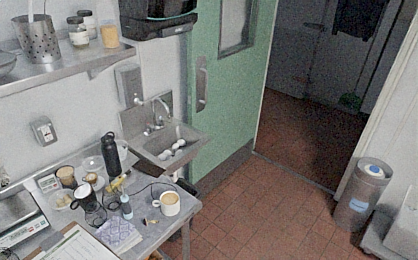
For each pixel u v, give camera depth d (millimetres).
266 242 2086
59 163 1331
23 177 1251
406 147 1872
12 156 1175
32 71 860
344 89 3579
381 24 3008
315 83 3805
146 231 1121
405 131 1832
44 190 1257
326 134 3267
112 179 1358
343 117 3591
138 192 1287
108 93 1418
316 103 3882
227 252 2013
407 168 1927
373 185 1869
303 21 3444
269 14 2017
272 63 3993
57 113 1252
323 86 3748
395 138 1891
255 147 3034
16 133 1150
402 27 2874
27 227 1080
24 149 1203
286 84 3993
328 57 3536
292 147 3048
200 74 1689
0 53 852
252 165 2793
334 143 3125
